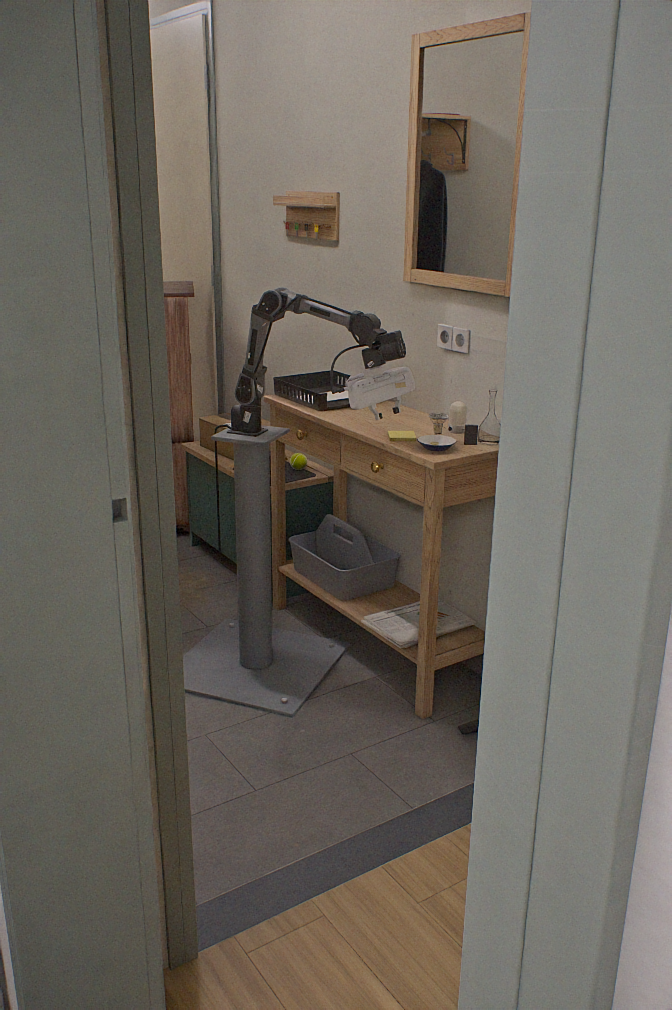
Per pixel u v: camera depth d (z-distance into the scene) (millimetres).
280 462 3179
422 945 1898
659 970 283
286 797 2348
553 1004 311
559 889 298
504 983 333
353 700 2788
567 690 278
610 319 240
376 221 2980
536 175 252
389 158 2868
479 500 2799
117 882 1421
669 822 269
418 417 2858
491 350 2637
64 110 1057
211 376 4167
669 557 245
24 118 1036
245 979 1813
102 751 1337
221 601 3434
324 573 3079
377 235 2989
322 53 3064
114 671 1309
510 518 286
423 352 2898
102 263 1132
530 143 252
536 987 317
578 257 245
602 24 226
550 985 311
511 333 271
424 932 1930
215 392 4165
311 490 3380
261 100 3437
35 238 1080
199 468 3728
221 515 3629
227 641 3111
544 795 296
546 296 257
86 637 1268
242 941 1904
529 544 281
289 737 2601
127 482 1235
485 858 329
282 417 3075
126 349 1421
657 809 272
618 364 240
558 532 269
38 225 1077
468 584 2917
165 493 1517
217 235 3902
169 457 1502
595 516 256
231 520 3559
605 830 275
